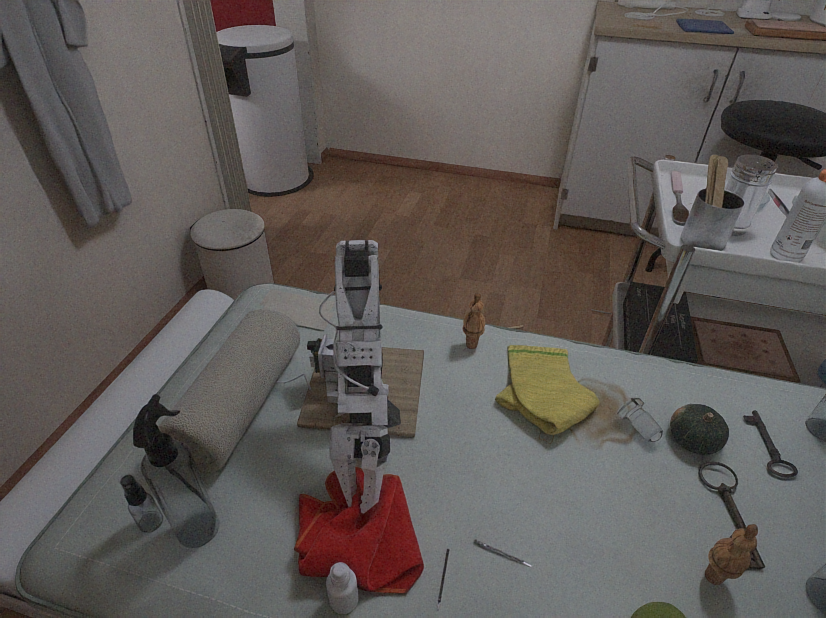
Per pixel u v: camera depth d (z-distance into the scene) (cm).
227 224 187.6
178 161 184.1
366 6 251.0
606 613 59.8
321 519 65.4
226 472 72.5
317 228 246.2
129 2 151.6
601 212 234.8
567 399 78.2
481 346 91.3
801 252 88.0
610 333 144.8
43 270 140.8
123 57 153.2
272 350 80.0
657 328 97.4
